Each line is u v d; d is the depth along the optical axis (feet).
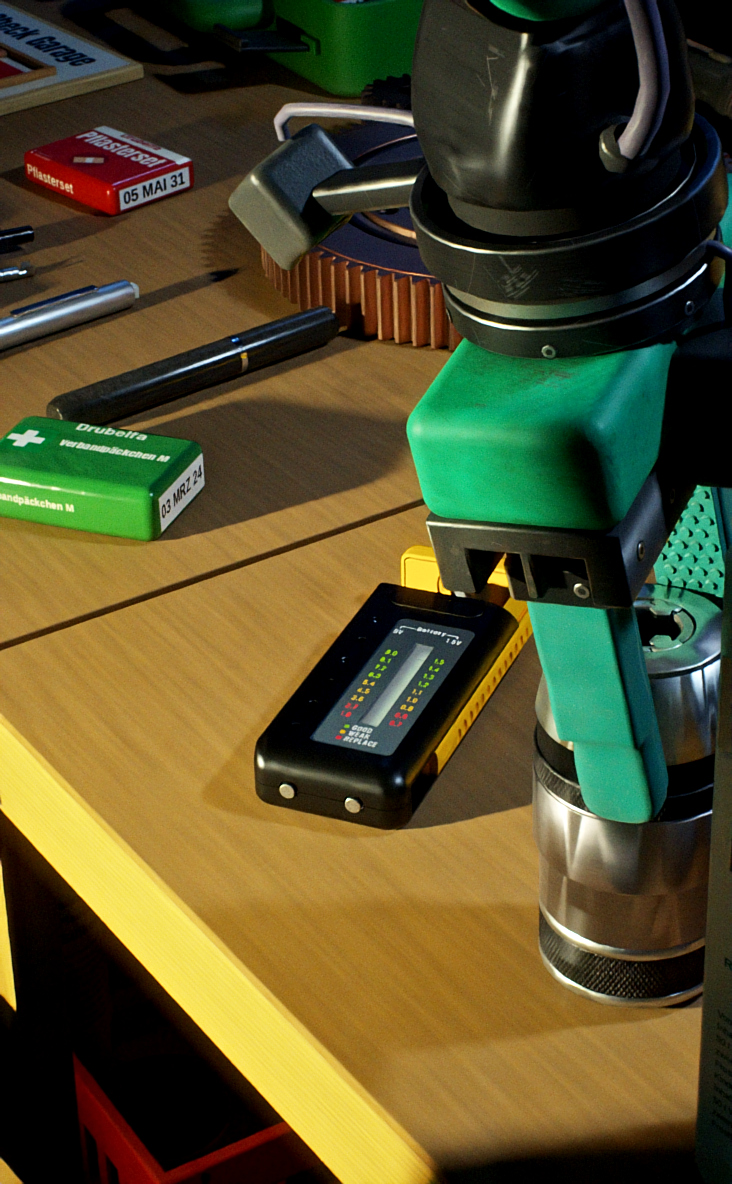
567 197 1.704
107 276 3.601
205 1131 4.755
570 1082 2.110
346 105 1.895
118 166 3.832
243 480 3.053
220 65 4.384
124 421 3.200
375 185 1.902
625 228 1.707
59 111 4.204
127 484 2.899
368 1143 2.133
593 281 1.721
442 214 1.817
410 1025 2.178
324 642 2.726
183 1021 5.051
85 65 4.320
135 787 2.499
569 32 1.661
